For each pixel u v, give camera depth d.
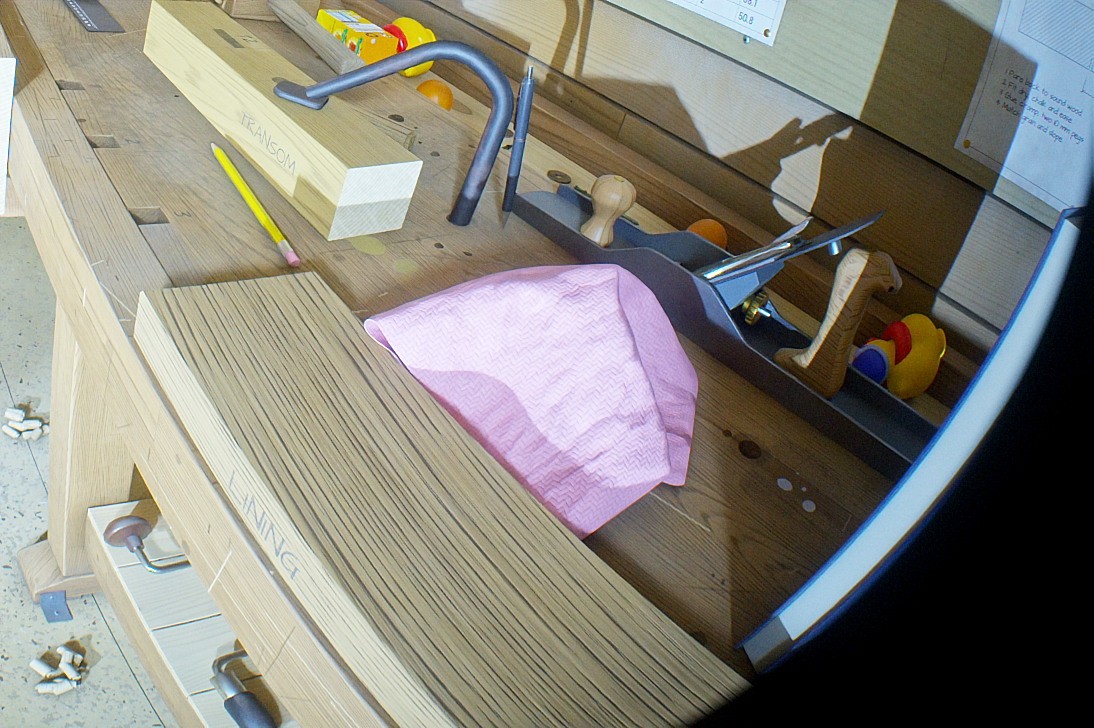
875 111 0.565
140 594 0.686
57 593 0.846
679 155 0.798
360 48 0.922
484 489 0.278
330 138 0.567
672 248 0.556
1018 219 0.402
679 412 0.367
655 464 0.291
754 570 0.238
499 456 0.320
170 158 0.611
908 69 0.535
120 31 0.874
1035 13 0.401
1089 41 0.338
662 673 0.162
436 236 0.572
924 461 0.151
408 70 1.029
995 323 0.396
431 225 0.588
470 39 1.124
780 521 0.271
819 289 0.560
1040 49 0.393
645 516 0.292
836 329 0.376
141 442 0.368
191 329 0.362
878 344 0.438
